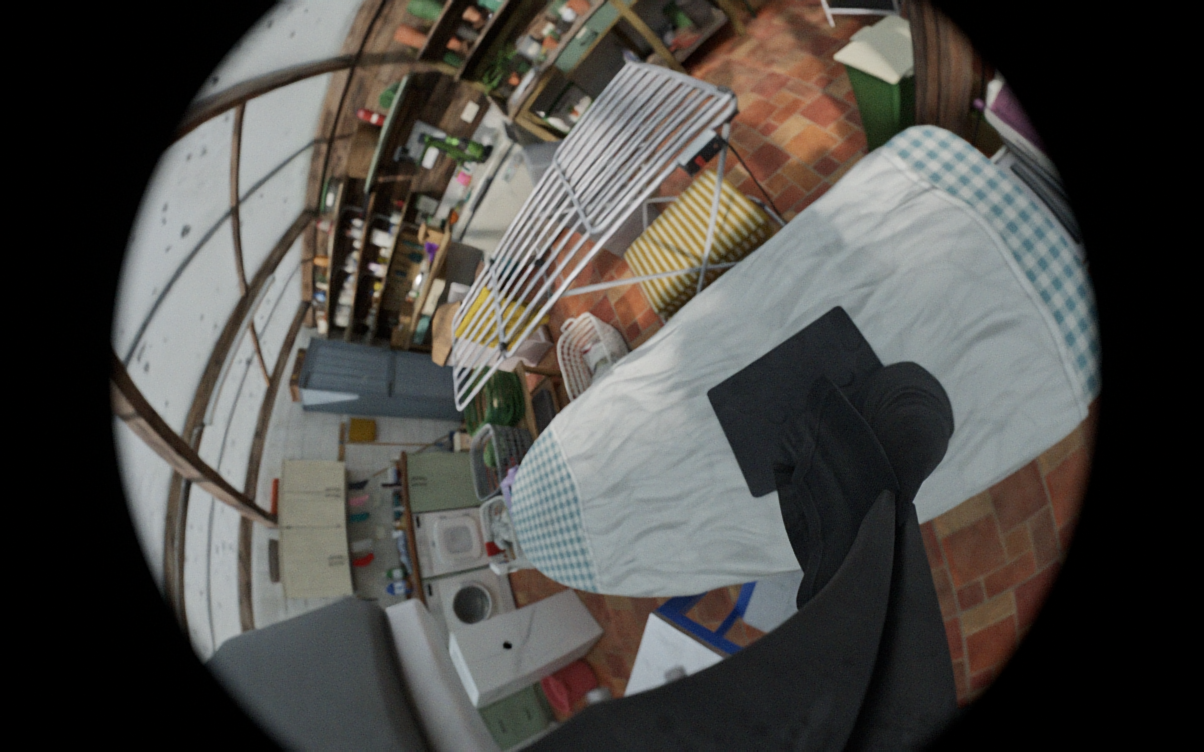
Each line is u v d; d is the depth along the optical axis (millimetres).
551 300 770
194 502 669
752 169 1239
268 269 1334
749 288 354
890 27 329
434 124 1722
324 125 1275
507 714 1597
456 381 1223
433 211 2377
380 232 2199
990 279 149
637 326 1700
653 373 453
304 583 1421
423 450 3142
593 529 508
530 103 1465
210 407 806
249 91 389
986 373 155
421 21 1011
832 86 886
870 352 245
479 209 1977
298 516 1671
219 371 902
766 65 1140
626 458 475
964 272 171
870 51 412
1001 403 140
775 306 330
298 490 1773
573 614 1632
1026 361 121
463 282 3258
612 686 1435
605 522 490
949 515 567
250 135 622
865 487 63
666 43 1450
